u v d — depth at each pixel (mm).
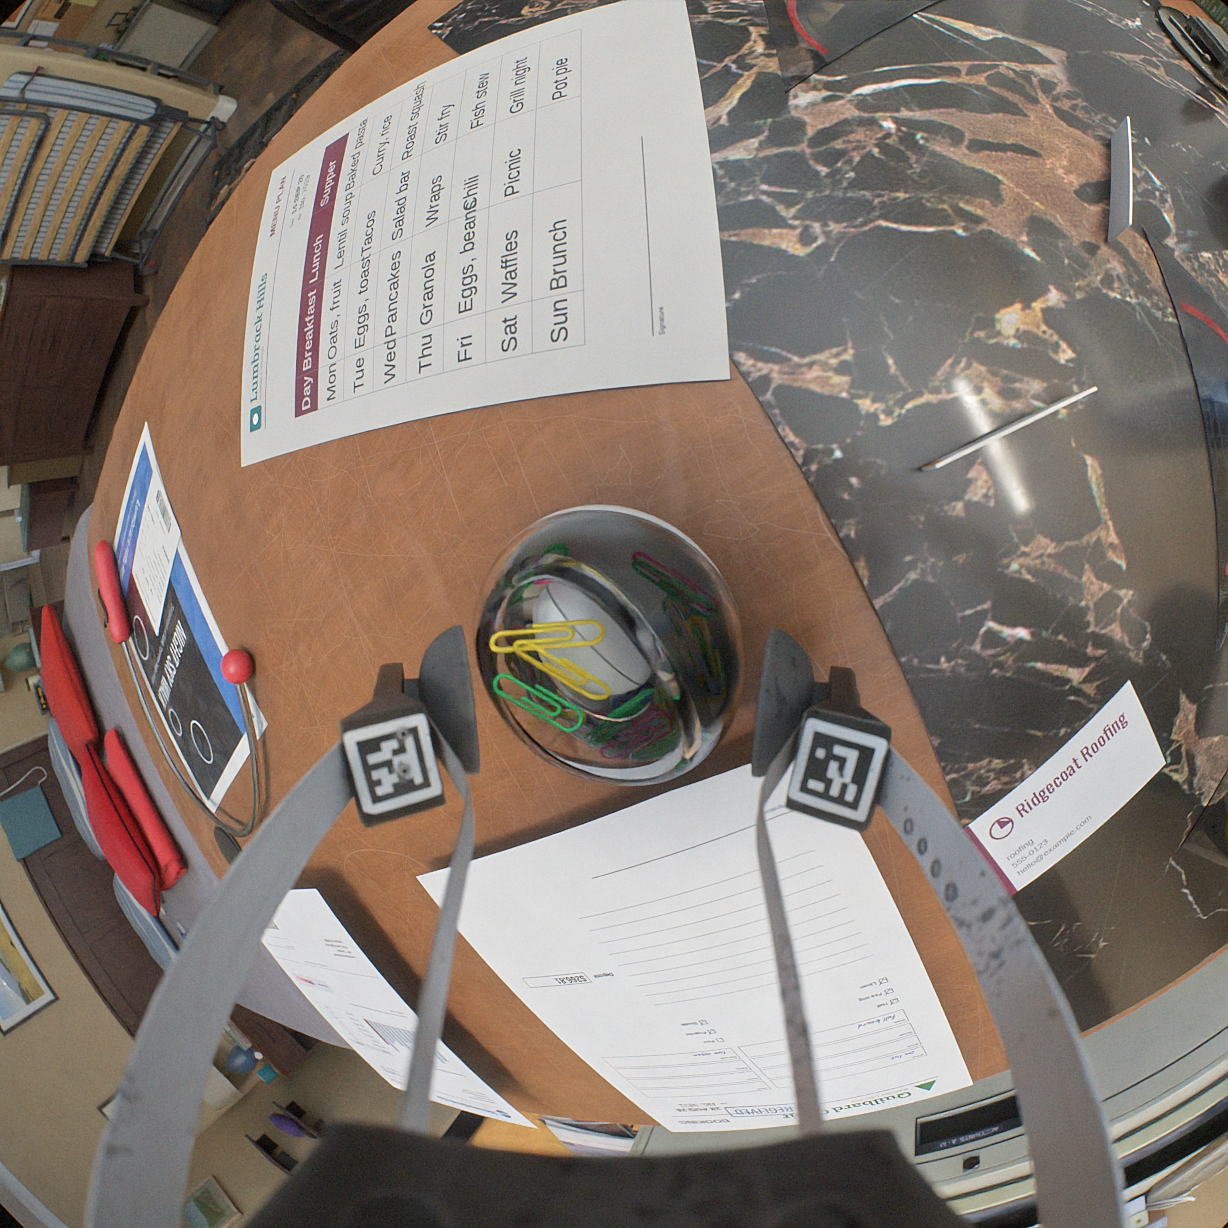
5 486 1702
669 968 205
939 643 154
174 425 278
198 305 249
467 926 244
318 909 276
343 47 255
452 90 157
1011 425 122
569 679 131
